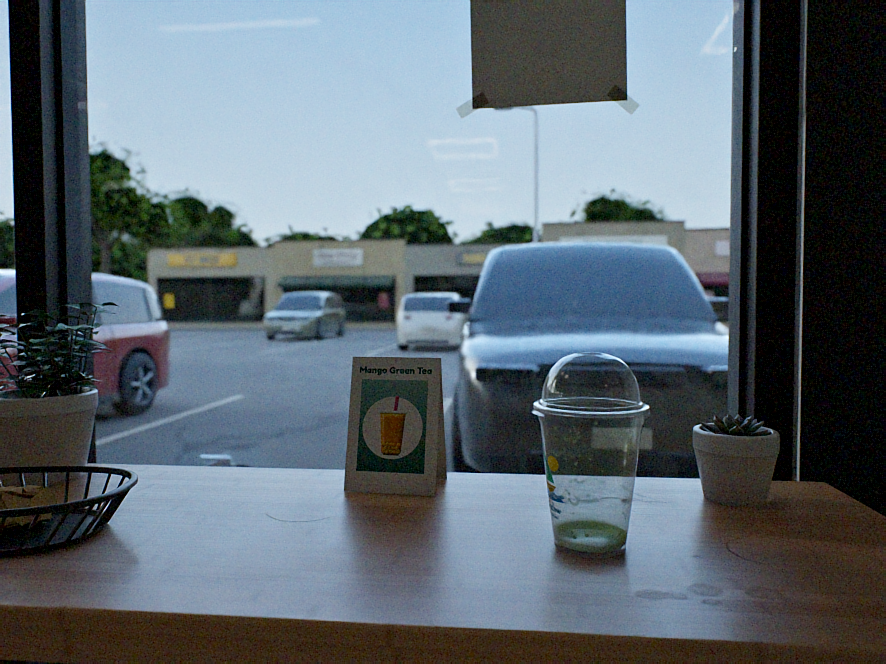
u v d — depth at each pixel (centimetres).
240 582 49.3
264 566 52.3
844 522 62.6
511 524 62.3
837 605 45.2
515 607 45.1
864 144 81.9
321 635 43.1
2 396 79.5
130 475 63.9
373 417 74.4
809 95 82.4
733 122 92.4
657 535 59.2
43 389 74.5
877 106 81.6
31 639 45.4
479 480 78.1
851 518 63.7
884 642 40.2
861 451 83.3
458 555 54.5
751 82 87.6
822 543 57.0
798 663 39.8
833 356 83.3
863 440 83.3
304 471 82.6
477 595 47.0
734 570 51.3
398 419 73.8
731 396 93.1
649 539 58.1
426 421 73.2
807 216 83.0
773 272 85.7
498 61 92.7
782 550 55.4
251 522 63.0
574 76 91.6
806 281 83.3
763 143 85.2
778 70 84.7
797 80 84.5
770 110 85.0
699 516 64.5
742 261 89.5
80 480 78.6
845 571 51.0
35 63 95.8
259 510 66.8
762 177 85.4
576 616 43.7
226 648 43.8
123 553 55.2
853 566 52.0
